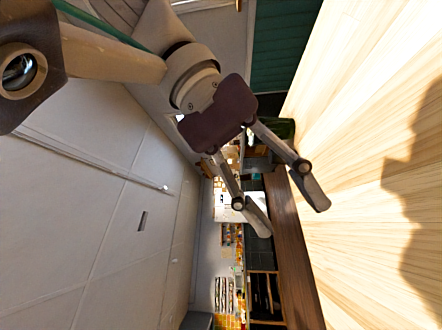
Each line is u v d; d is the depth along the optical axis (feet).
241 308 9.833
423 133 0.318
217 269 11.896
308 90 0.827
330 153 0.661
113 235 4.660
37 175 2.860
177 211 9.804
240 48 4.254
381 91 0.412
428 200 0.312
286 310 8.371
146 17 0.222
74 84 3.679
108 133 4.704
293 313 7.225
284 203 8.181
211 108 0.233
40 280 2.743
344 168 0.577
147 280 6.220
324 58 0.666
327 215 0.700
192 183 13.708
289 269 7.697
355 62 0.496
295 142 1.045
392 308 0.389
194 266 12.211
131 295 5.211
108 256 4.408
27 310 2.478
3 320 2.146
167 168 8.800
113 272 4.523
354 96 0.511
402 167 0.366
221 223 13.898
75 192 3.594
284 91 5.655
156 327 6.538
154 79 0.184
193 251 12.859
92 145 4.129
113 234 4.663
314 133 0.789
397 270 0.379
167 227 8.380
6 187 2.402
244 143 6.166
